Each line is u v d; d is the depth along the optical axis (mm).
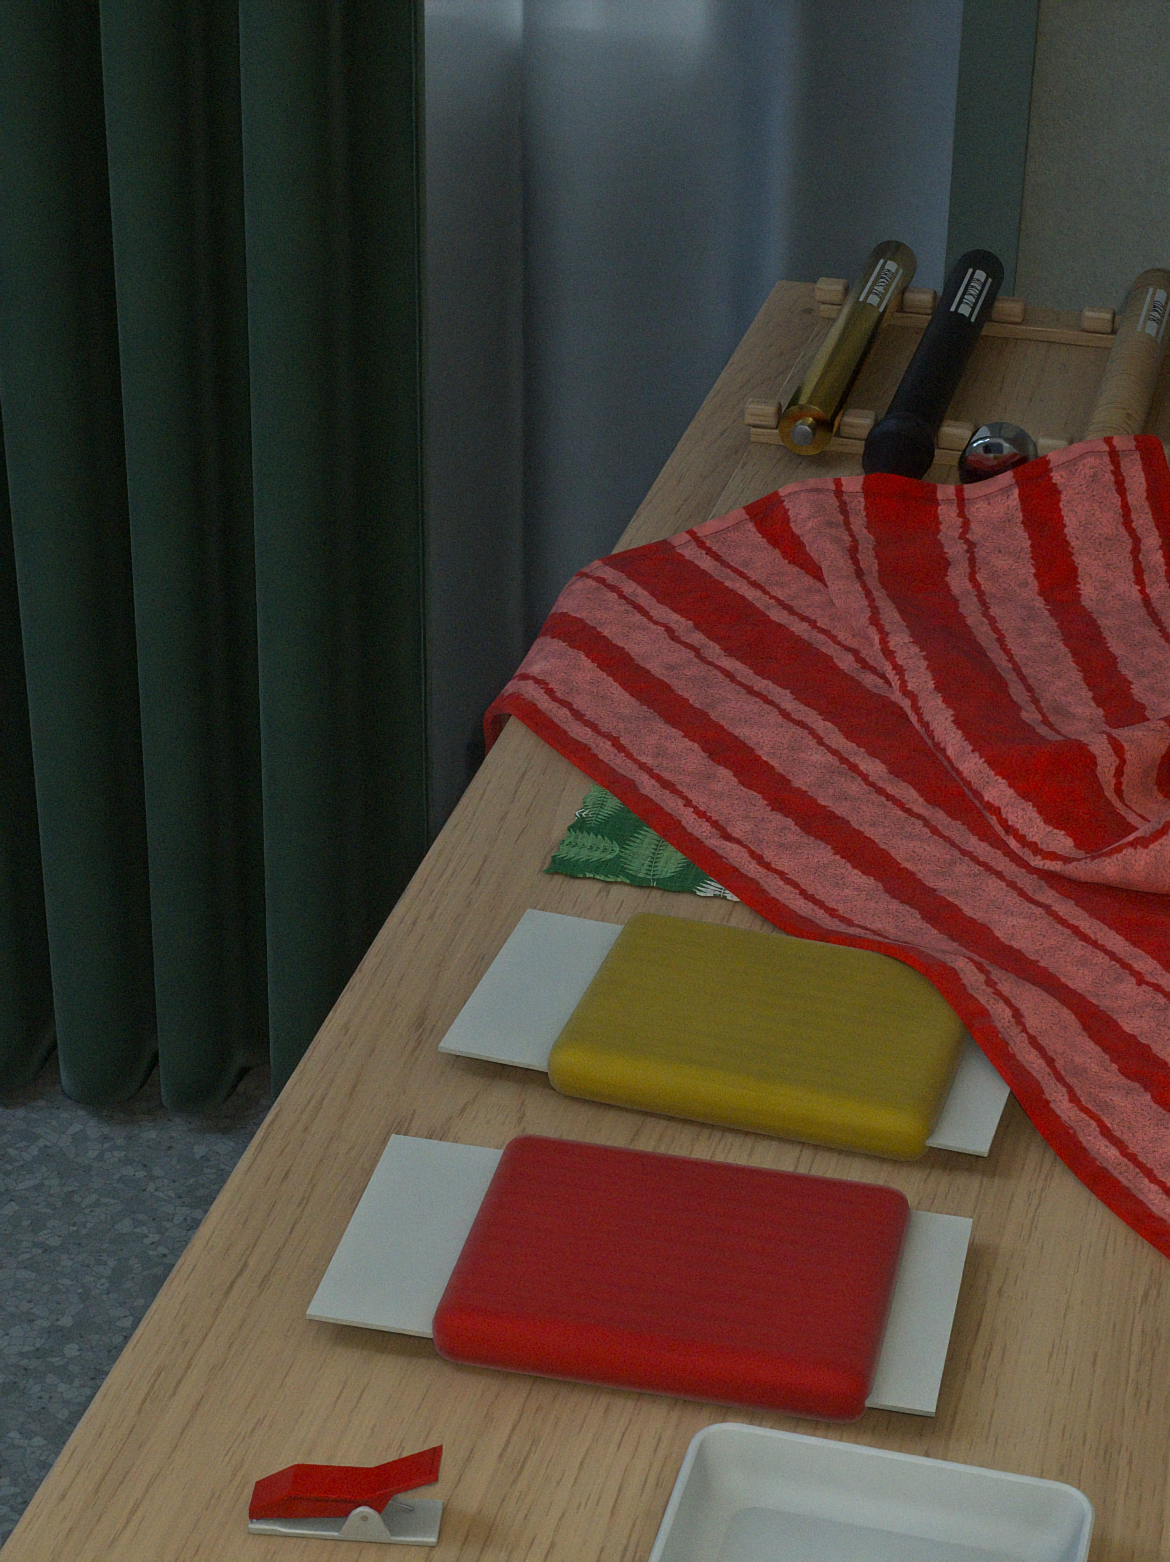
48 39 2200
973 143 2369
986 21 2326
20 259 2260
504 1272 1036
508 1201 1069
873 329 1743
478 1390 1018
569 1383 1022
